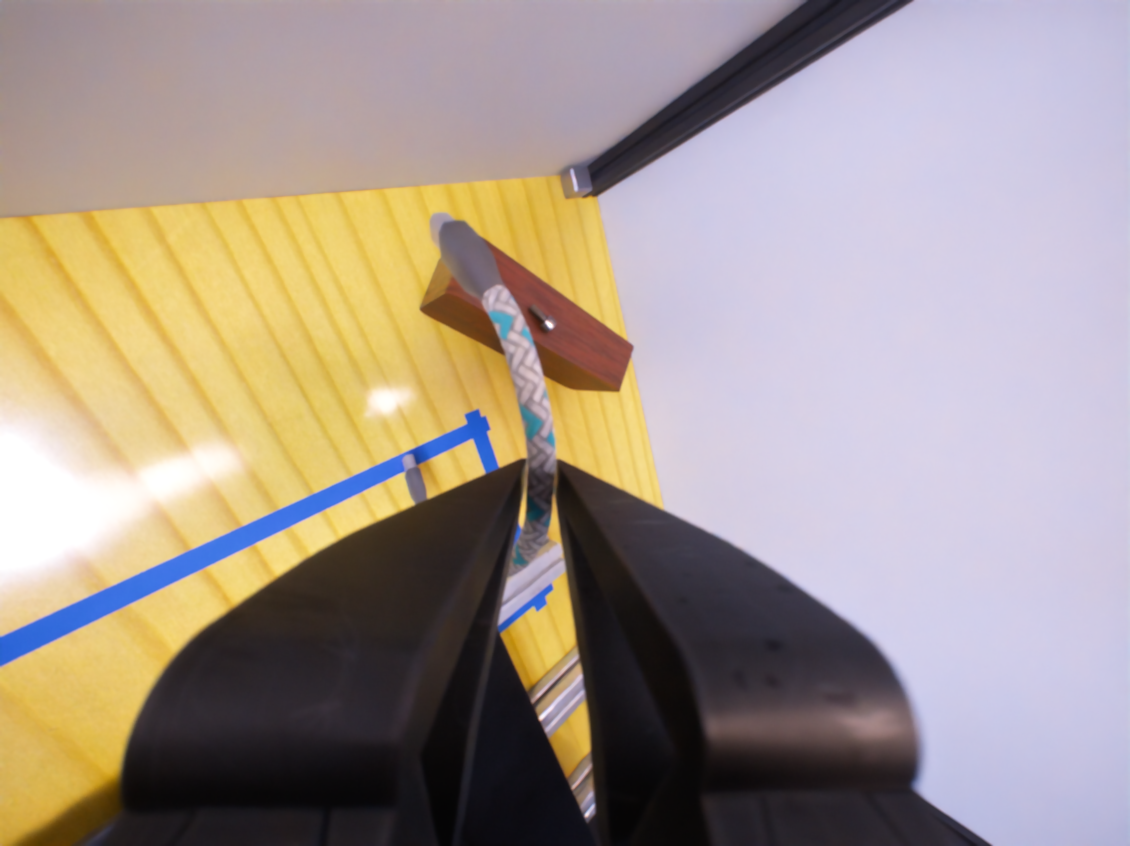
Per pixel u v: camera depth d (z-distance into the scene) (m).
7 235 0.152
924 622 0.262
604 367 0.266
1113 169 0.139
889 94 0.174
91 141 0.126
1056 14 0.135
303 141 0.160
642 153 0.260
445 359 0.266
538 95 0.180
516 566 0.116
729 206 0.248
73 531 0.172
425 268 0.250
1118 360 0.156
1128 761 0.207
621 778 0.054
